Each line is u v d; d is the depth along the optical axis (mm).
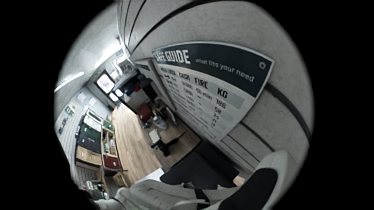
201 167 281
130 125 2130
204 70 113
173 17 54
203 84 143
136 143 1708
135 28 124
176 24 67
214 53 74
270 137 69
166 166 557
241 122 132
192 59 112
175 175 278
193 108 283
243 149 176
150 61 269
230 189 59
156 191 61
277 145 54
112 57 1800
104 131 1641
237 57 55
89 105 1410
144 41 175
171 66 183
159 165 1299
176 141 657
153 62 271
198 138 649
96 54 548
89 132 854
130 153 1561
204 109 217
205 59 93
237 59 57
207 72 111
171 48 123
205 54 86
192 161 305
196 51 92
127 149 1646
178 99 354
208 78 120
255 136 107
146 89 437
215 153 428
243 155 196
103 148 1300
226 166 356
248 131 121
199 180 245
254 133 109
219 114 170
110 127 1993
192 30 66
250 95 73
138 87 922
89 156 494
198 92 179
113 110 3115
